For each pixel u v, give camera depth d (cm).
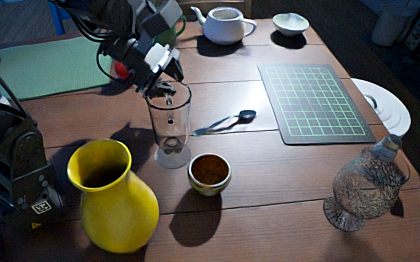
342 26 243.4
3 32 261.0
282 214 48.2
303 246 44.5
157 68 52.7
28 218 44.9
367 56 211.7
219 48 80.9
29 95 70.7
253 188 51.6
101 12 43.5
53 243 46.3
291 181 52.2
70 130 62.4
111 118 64.1
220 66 75.1
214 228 47.2
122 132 61.3
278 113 62.9
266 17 253.2
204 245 45.5
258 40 83.5
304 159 55.2
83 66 77.6
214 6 103.1
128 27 53.0
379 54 212.8
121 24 47.5
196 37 85.2
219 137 59.4
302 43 82.4
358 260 42.4
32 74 77.0
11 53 85.5
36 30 257.3
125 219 35.2
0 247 45.9
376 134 58.8
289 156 55.8
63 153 58.3
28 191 41.6
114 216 34.3
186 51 80.3
